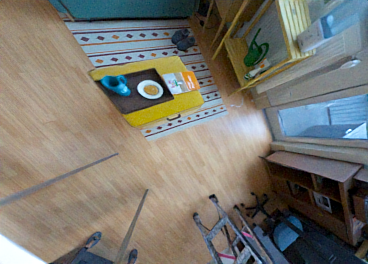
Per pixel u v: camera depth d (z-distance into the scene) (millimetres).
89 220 829
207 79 1032
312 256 710
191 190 1096
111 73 447
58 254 786
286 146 1218
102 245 876
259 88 1026
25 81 652
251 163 1335
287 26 498
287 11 489
